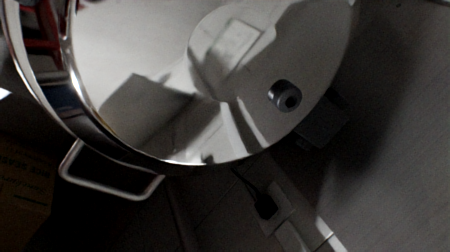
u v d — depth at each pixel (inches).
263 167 27.03
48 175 28.53
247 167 28.52
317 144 17.45
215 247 27.33
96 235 40.41
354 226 18.97
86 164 34.00
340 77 24.47
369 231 18.21
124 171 36.40
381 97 21.15
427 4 21.41
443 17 20.17
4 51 18.54
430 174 17.06
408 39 21.41
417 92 19.45
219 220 28.35
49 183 27.85
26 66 11.70
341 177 20.95
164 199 36.68
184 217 27.75
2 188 23.80
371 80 22.28
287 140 25.90
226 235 26.94
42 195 26.19
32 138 30.15
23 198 24.55
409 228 16.75
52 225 36.89
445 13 20.18
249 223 25.60
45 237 37.50
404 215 17.19
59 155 32.21
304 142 18.21
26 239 25.67
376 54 22.85
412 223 16.74
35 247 37.79
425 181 17.10
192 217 31.41
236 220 26.80
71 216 37.19
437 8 20.74
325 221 20.50
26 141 29.98
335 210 20.30
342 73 24.48
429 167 17.24
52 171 29.34
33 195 25.50
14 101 27.66
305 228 21.66
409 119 19.14
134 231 38.80
